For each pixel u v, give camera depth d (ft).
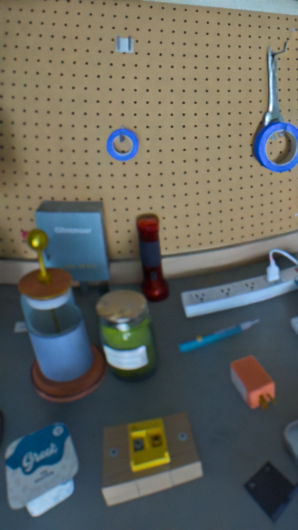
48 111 1.539
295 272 1.654
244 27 2.208
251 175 2.034
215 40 2.096
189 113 1.930
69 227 1.298
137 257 1.628
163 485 0.315
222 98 2.046
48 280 0.801
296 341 1.080
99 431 0.460
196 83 1.987
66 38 1.662
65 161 1.528
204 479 0.356
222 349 1.021
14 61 1.488
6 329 0.801
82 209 1.401
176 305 1.362
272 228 2.022
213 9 2.128
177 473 0.346
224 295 1.401
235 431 0.548
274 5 2.445
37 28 1.585
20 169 1.387
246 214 1.961
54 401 0.525
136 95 1.802
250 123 2.102
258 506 0.283
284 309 1.363
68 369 0.637
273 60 2.202
